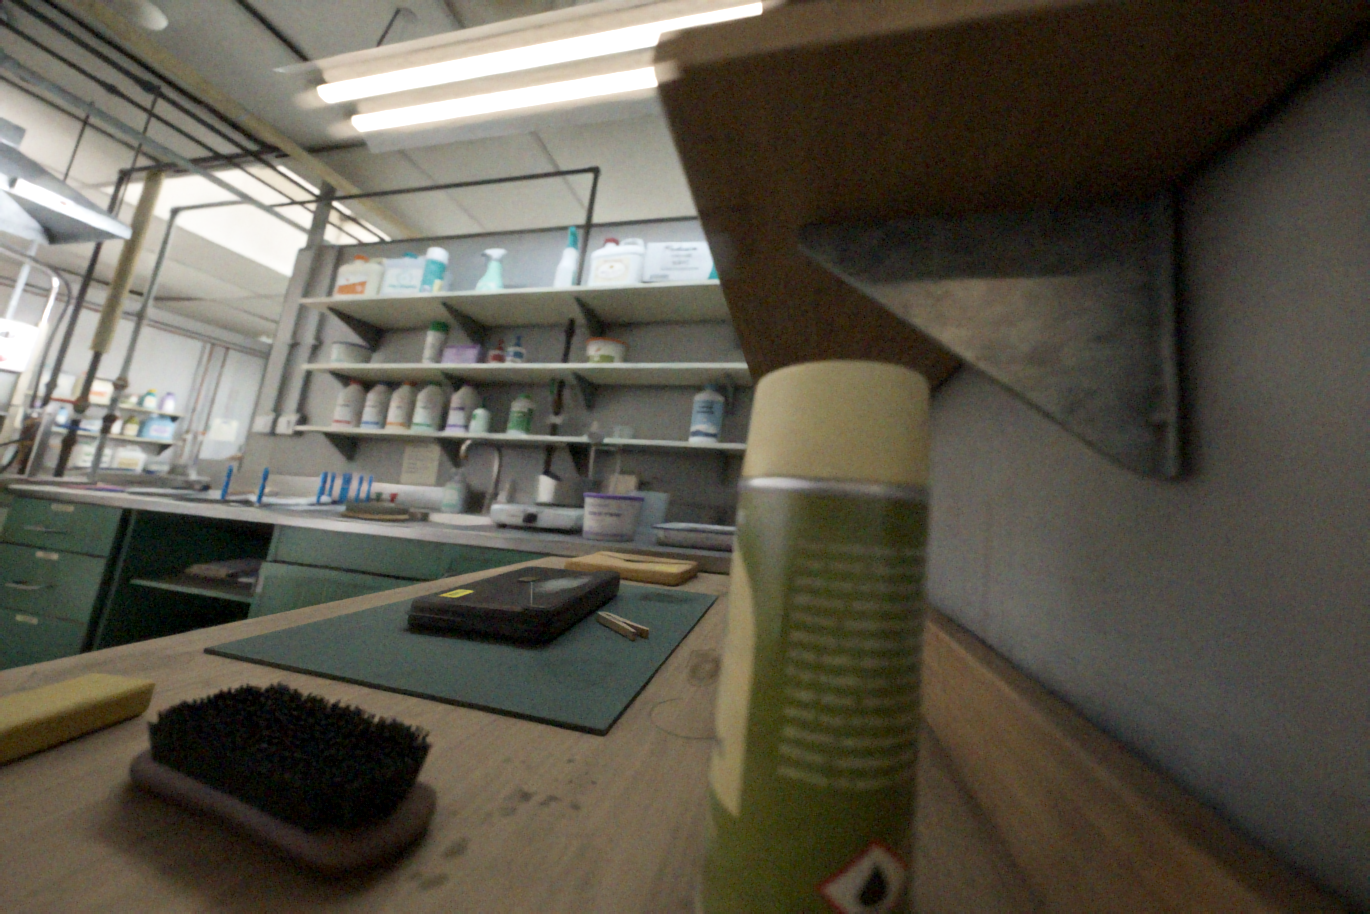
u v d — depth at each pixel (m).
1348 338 0.105
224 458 4.689
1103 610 0.178
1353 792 0.097
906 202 0.171
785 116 0.137
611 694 0.298
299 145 1.970
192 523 1.361
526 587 0.468
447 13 1.345
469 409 1.564
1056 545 0.213
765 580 0.146
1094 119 0.131
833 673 0.132
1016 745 0.185
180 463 3.932
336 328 1.921
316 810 0.157
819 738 0.130
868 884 0.125
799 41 0.116
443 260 1.576
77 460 3.557
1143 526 0.161
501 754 0.229
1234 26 0.104
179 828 0.168
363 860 0.151
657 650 0.390
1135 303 0.157
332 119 1.779
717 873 0.140
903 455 0.144
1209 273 0.144
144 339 4.049
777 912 0.126
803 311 0.273
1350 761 0.098
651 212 2.194
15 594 1.271
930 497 0.150
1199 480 0.141
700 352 1.525
